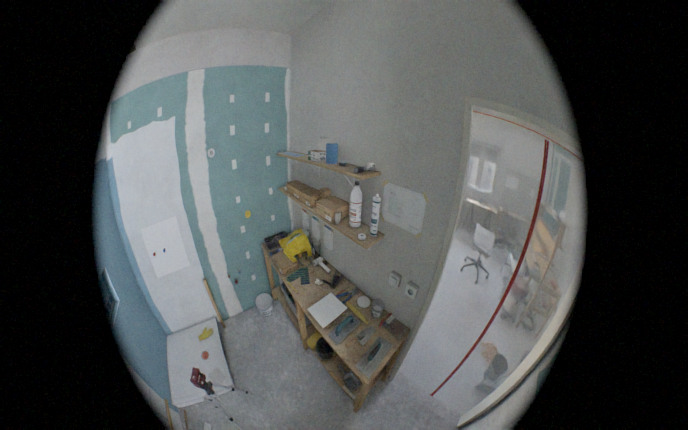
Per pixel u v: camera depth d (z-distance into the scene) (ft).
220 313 5.618
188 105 3.304
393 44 2.502
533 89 0.901
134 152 2.203
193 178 4.070
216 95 3.875
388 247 3.736
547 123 0.846
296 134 5.845
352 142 3.933
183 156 3.647
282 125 5.832
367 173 3.298
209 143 4.193
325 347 5.019
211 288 5.197
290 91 5.610
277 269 5.267
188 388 2.533
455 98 2.013
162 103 2.590
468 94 1.825
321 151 4.490
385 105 3.046
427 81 2.284
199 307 4.866
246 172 5.381
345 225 4.041
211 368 3.611
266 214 6.340
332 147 3.895
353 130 3.827
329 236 5.457
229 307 5.905
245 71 4.255
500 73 1.284
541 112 0.902
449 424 2.516
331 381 4.504
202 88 3.458
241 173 5.260
